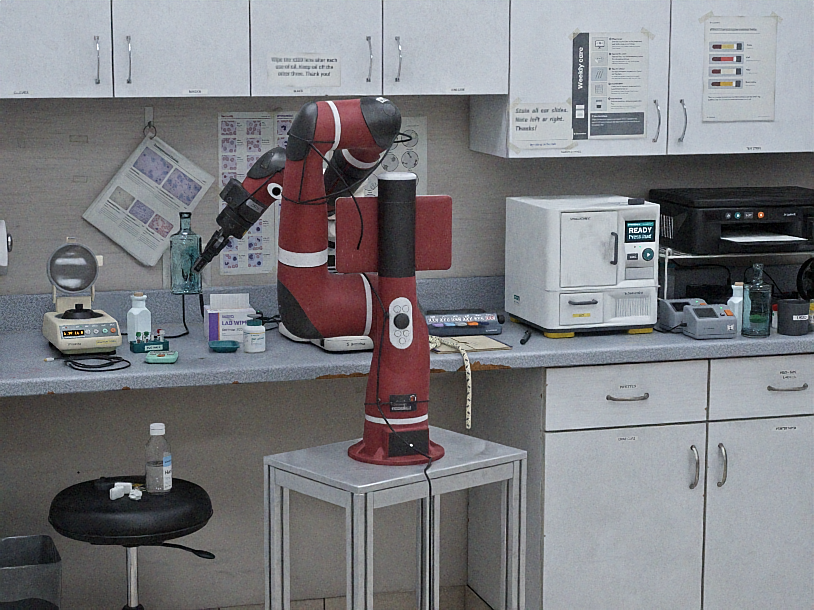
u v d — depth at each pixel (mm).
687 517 4656
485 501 4971
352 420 4995
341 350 4399
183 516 4112
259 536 4970
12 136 4610
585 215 4580
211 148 4762
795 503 4741
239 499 4937
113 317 4736
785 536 4748
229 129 4767
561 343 4552
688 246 4832
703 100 4790
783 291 5295
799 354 4678
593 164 5083
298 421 4951
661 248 5179
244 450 4919
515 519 3901
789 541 4754
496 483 4874
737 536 4707
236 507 4938
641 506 4612
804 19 4843
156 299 4761
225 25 4397
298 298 3785
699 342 4574
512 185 5023
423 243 3827
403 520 5086
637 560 4633
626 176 5118
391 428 3748
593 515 4577
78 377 4120
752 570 4736
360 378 4983
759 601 4756
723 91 4805
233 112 4763
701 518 4668
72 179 4671
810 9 4843
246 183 4096
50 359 4290
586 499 4564
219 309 4579
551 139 4687
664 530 4642
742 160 5215
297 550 5009
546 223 4575
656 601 4668
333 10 4469
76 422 4773
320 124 3673
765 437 4685
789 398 4687
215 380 4210
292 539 4999
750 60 4814
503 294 5043
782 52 4840
